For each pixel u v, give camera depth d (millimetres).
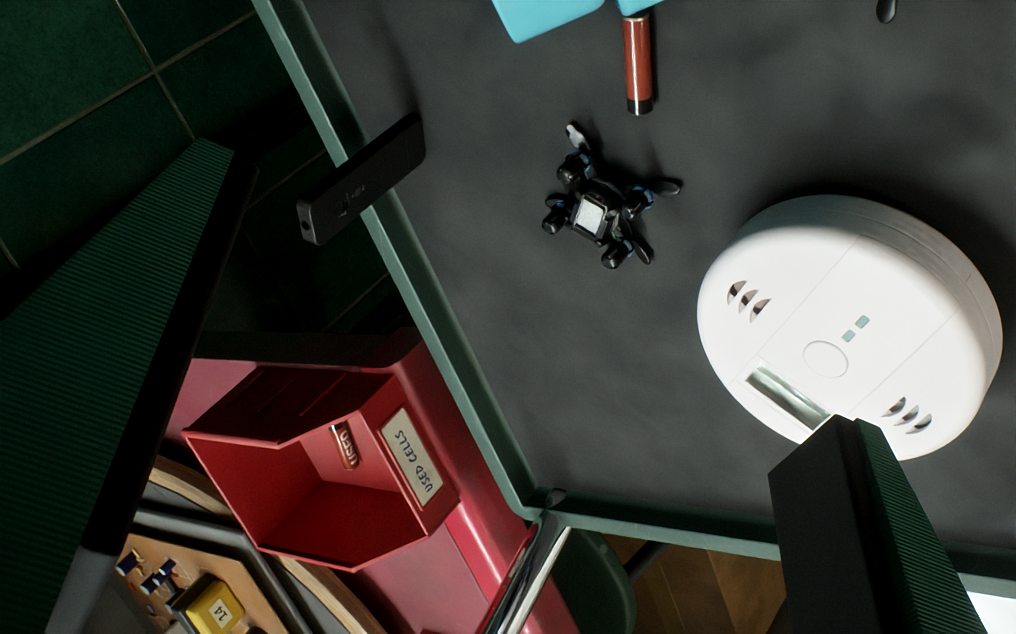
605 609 1175
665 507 619
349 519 728
